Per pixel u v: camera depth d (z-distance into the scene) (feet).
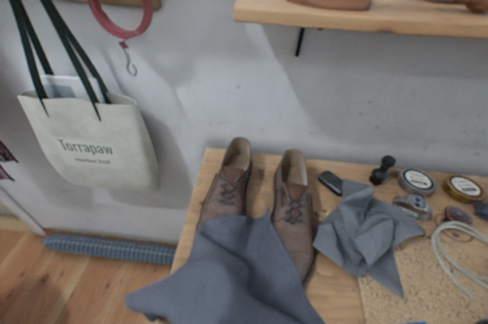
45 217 3.753
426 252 1.624
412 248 1.639
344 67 1.699
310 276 1.489
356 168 2.163
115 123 1.872
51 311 3.368
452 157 2.139
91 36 1.741
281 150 2.296
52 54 1.871
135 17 1.621
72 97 1.879
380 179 1.967
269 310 1.102
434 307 1.395
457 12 1.085
